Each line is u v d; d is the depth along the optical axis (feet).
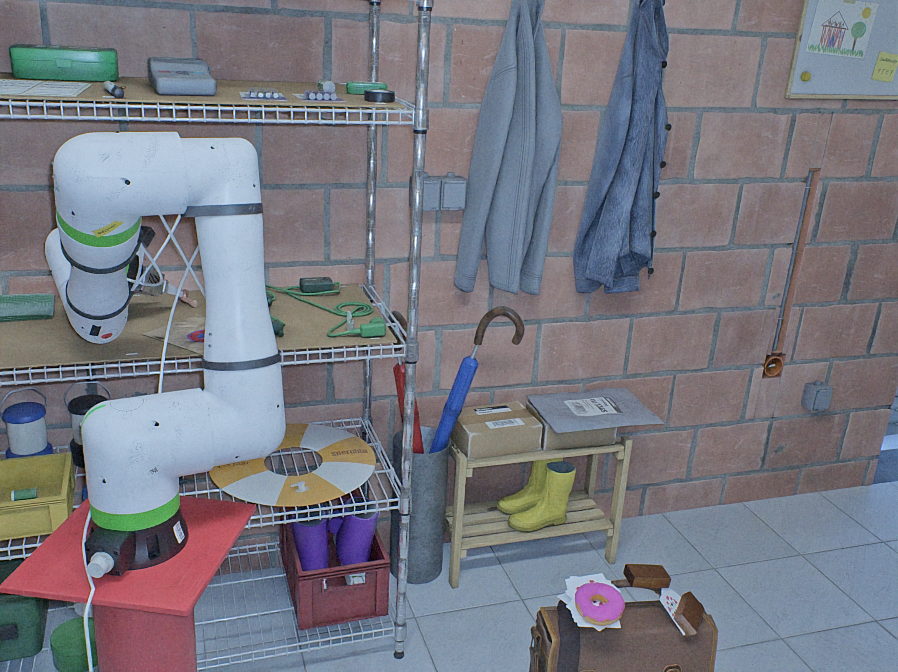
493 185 7.088
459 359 8.096
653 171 7.541
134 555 4.460
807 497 10.061
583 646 6.117
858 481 10.333
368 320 6.592
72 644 6.459
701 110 7.935
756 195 8.441
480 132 7.117
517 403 8.310
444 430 7.772
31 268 6.677
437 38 6.971
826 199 8.705
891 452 11.231
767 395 9.410
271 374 4.603
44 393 7.047
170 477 4.480
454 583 8.125
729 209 8.402
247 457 4.647
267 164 6.926
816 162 8.505
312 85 6.500
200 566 4.535
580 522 8.477
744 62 7.878
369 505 7.388
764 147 8.271
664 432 9.173
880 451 11.239
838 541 9.255
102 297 4.991
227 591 7.948
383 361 7.864
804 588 8.462
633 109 7.205
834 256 8.998
